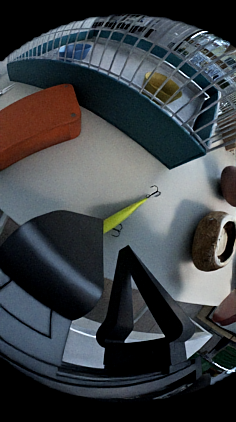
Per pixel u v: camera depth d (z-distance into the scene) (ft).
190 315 3.951
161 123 0.315
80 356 0.428
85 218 0.171
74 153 0.388
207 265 0.422
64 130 0.308
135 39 0.284
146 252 0.472
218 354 1.816
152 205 0.479
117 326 0.173
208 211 0.590
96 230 0.177
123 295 0.227
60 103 0.267
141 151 0.466
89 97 0.325
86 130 0.398
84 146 0.398
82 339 0.451
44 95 0.244
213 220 0.442
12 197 0.317
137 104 0.289
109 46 0.374
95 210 0.413
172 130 0.317
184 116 0.521
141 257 0.466
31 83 0.272
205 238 0.439
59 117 0.271
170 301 0.173
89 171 0.406
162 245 0.495
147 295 0.188
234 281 0.780
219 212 0.467
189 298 0.568
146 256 0.472
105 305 2.810
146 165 0.472
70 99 0.276
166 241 0.501
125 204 0.446
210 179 0.601
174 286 0.524
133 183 0.455
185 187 0.535
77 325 0.505
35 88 0.301
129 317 0.202
